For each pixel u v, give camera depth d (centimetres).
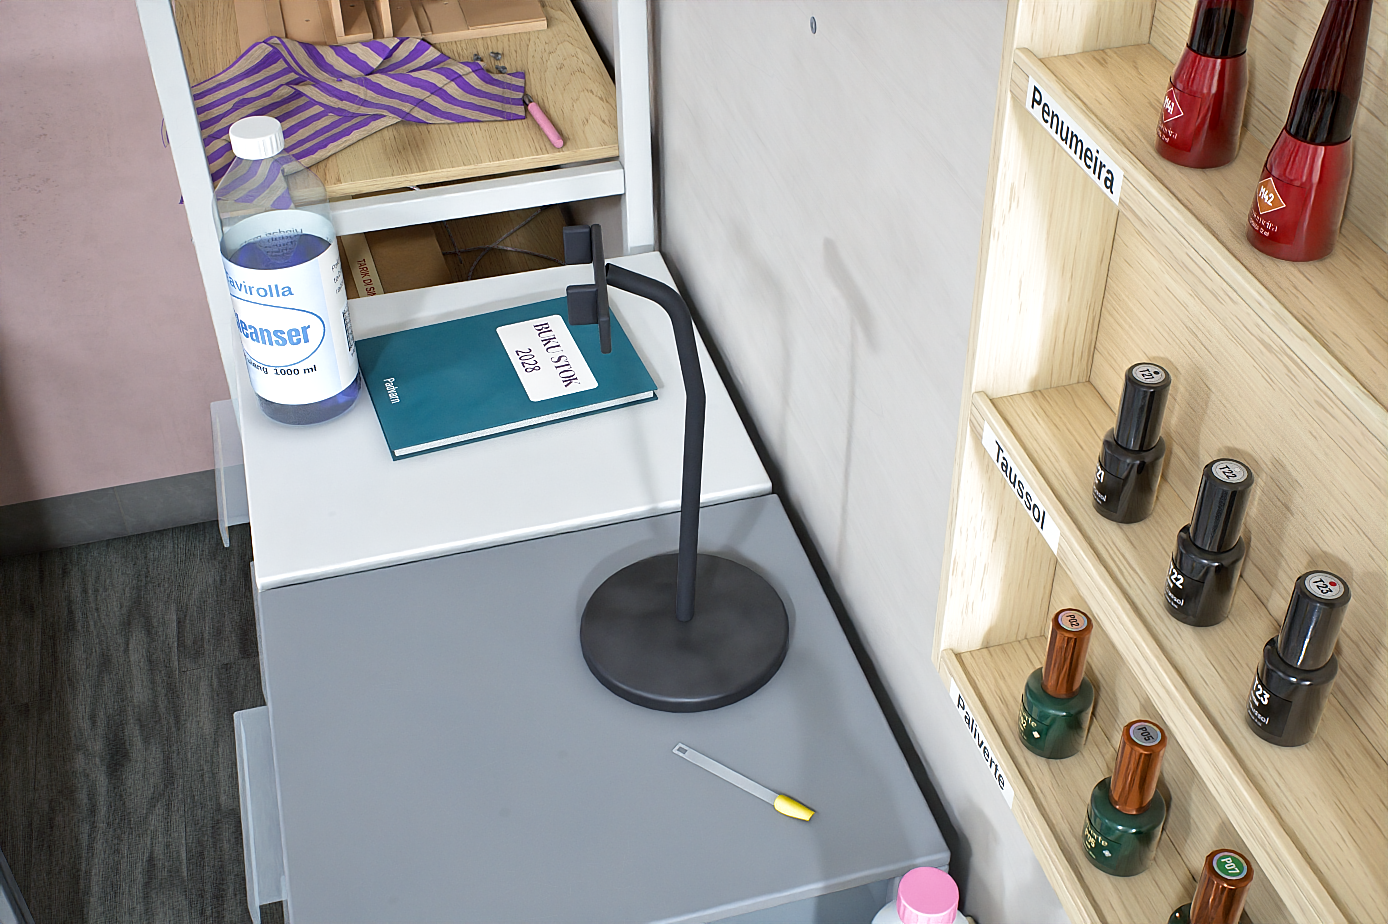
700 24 124.3
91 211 218.8
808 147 103.4
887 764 100.9
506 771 100.9
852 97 93.5
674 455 124.4
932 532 93.6
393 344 134.1
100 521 250.3
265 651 109.1
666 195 147.2
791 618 110.8
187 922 198.7
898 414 95.7
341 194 141.5
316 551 116.6
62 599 242.5
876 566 105.3
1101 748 72.0
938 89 80.9
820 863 95.3
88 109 210.1
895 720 107.4
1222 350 57.2
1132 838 64.9
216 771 216.9
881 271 94.1
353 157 144.4
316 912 93.1
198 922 198.7
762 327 122.5
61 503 246.3
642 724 103.7
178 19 167.1
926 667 99.1
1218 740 52.1
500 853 96.1
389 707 105.0
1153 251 60.7
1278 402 54.3
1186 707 53.2
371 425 127.7
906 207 88.2
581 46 161.1
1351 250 47.5
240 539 252.3
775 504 119.9
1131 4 57.0
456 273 192.1
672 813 98.2
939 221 83.9
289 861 95.8
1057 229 62.4
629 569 112.7
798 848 96.1
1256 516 57.0
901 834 96.8
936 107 81.6
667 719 104.0
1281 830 49.4
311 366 123.8
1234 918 59.1
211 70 158.0
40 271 222.1
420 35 159.1
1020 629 76.7
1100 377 66.8
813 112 101.1
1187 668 55.2
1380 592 50.7
